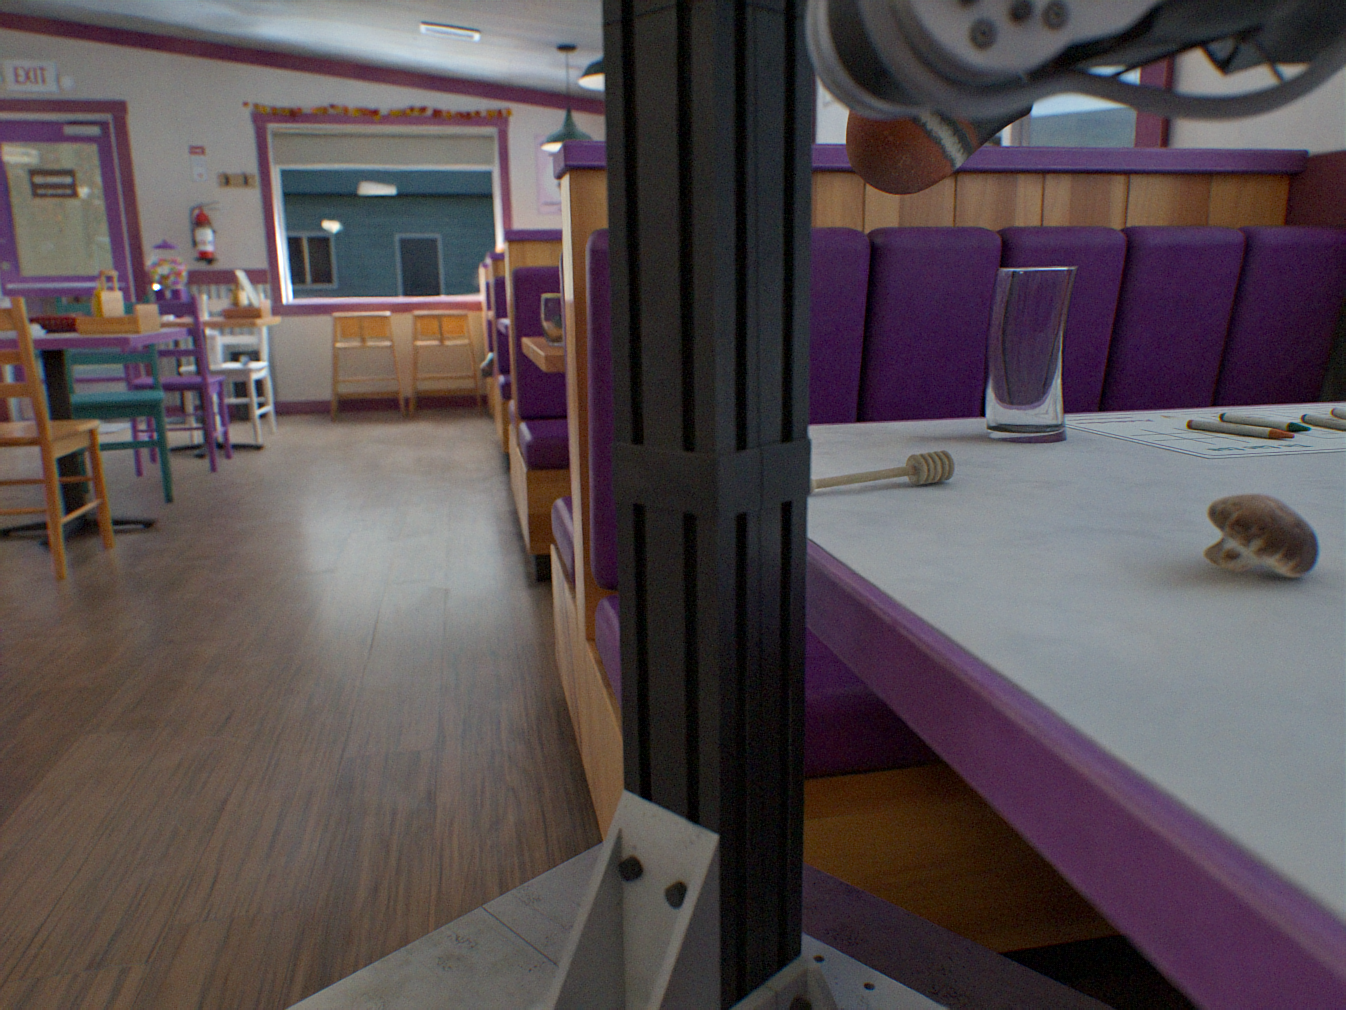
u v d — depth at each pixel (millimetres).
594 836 1649
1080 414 998
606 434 1343
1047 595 422
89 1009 1268
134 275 7136
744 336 403
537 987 593
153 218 7102
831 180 1459
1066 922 1201
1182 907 237
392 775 1870
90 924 1440
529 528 3008
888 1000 563
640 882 465
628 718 464
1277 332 1494
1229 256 1433
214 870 1570
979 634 376
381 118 7243
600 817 1460
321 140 7230
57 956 1371
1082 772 274
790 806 470
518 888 692
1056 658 351
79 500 3837
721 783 430
